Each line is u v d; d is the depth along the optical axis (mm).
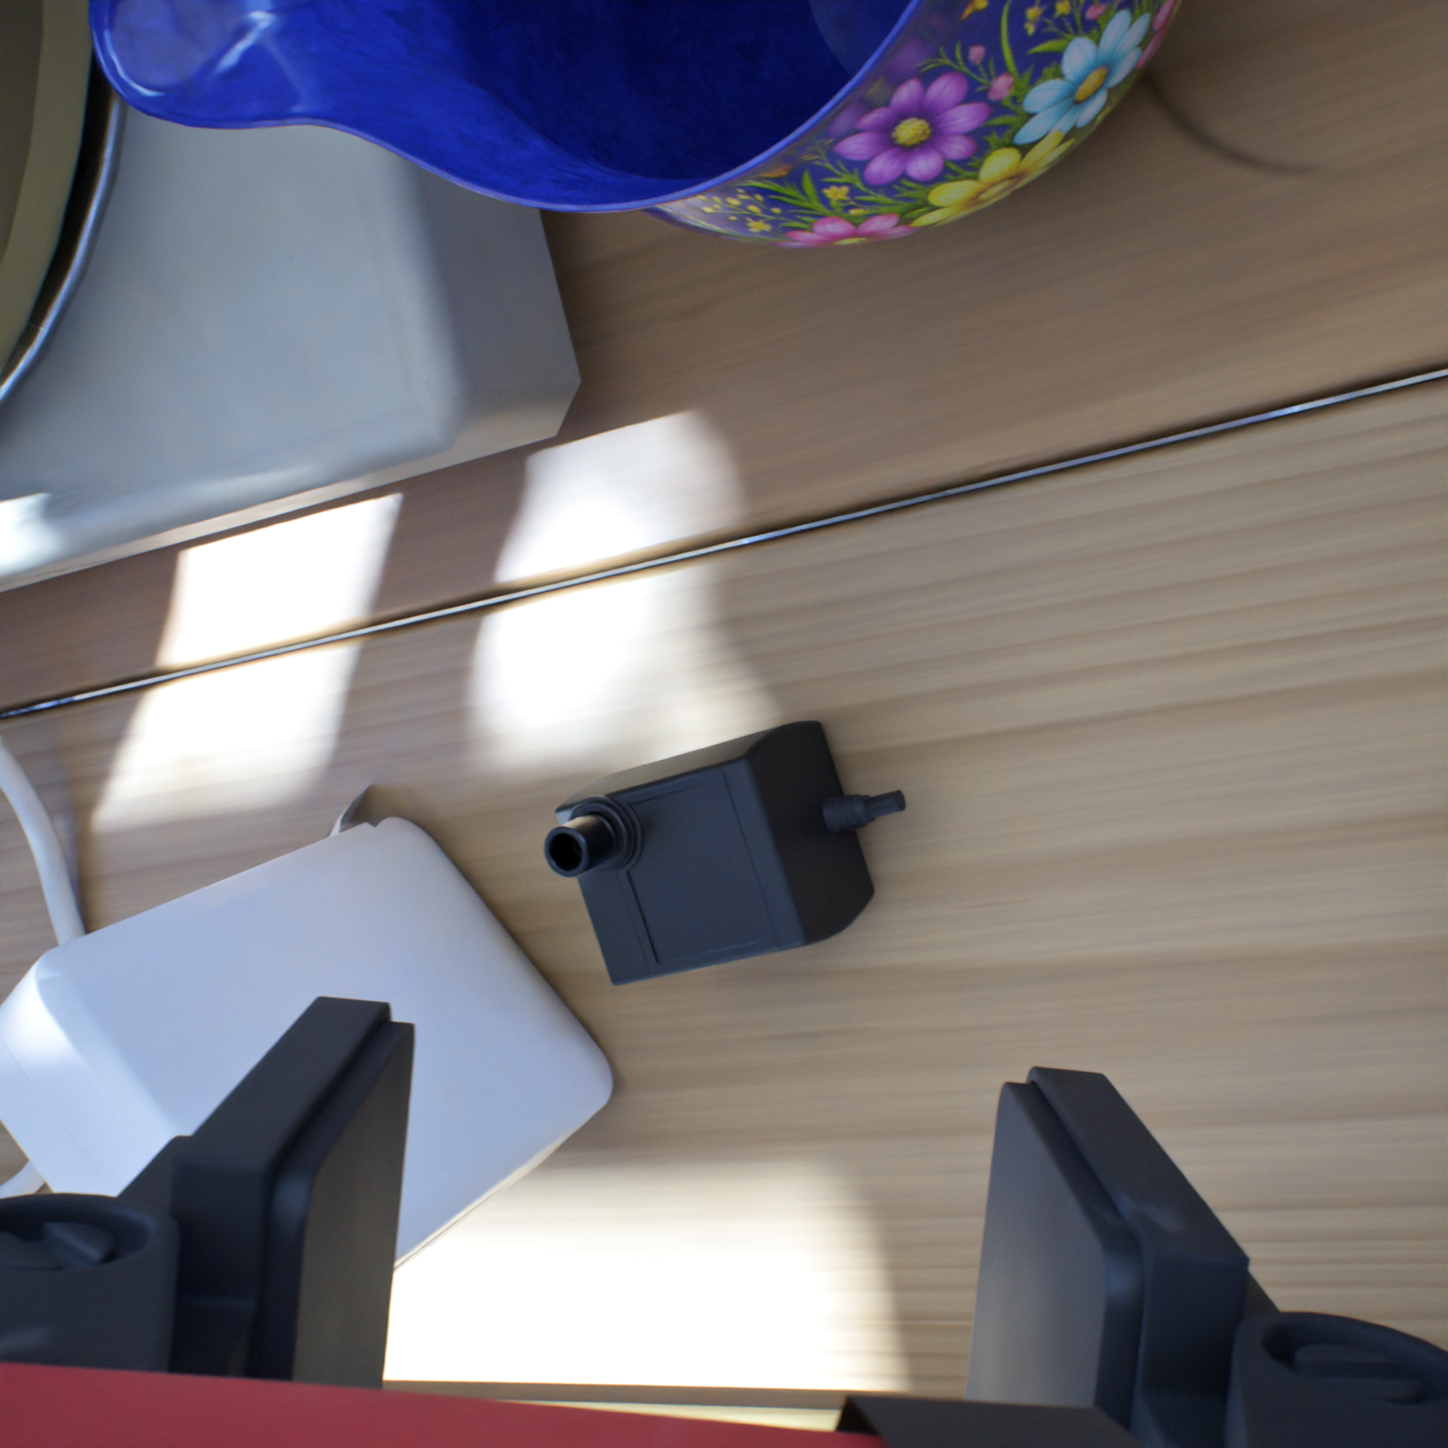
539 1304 412
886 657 339
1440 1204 314
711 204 235
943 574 330
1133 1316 102
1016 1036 343
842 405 332
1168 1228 104
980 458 322
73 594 430
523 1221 409
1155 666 316
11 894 462
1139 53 246
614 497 358
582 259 350
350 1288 119
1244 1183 329
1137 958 329
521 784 383
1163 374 305
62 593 432
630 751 369
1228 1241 103
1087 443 314
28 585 436
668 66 297
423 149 219
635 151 279
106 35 231
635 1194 393
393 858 379
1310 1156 323
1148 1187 111
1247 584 306
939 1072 353
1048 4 217
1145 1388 101
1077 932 333
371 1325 131
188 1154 99
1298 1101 321
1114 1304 102
